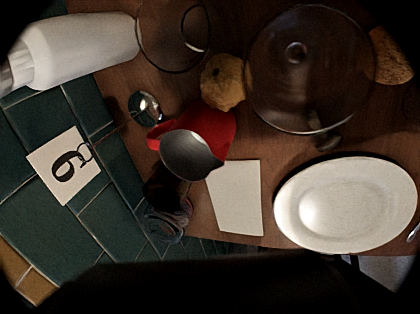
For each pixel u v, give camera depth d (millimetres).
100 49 218
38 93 268
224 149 261
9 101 228
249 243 502
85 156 249
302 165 327
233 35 247
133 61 309
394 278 1485
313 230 392
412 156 255
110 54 238
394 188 276
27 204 255
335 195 328
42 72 168
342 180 307
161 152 269
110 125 402
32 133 262
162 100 336
